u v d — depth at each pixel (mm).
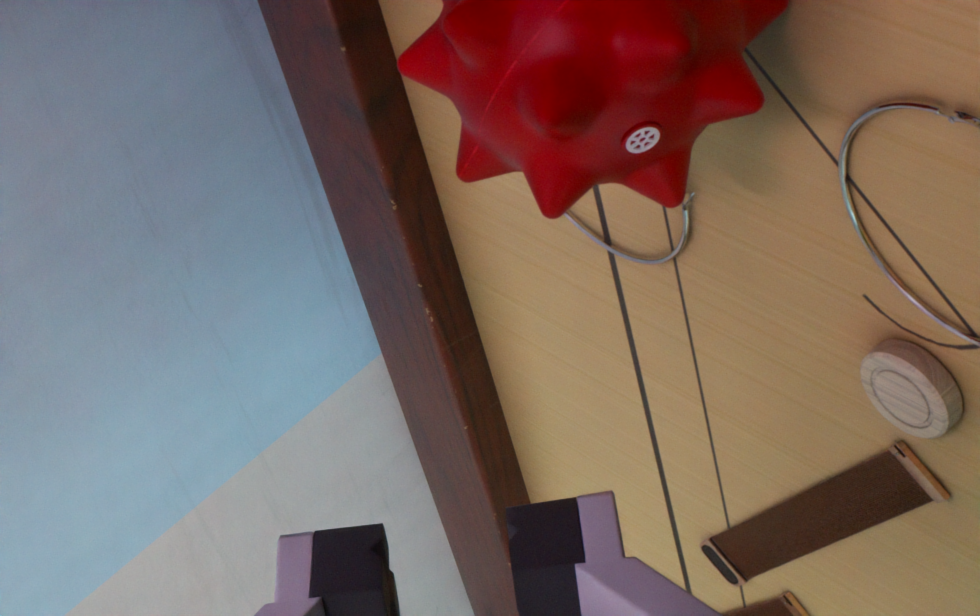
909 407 594
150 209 864
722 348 673
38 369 871
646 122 512
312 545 282
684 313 678
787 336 637
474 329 815
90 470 916
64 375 881
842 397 635
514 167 544
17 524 906
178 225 877
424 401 858
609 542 267
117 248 864
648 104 508
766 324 642
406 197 759
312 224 921
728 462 722
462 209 759
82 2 796
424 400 857
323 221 924
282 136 886
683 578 815
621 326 719
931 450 614
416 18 693
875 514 662
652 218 655
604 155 520
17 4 780
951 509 627
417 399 863
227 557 994
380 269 805
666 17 495
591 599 265
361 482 1024
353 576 275
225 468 964
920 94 514
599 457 804
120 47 816
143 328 893
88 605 956
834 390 636
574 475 834
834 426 649
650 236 664
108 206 851
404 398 874
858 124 537
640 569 261
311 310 947
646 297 692
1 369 860
